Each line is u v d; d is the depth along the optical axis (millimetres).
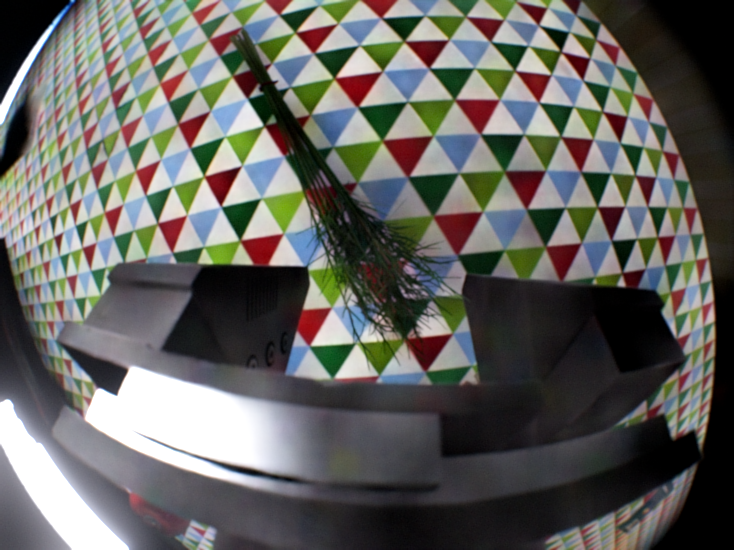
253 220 150
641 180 126
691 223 123
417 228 144
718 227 150
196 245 155
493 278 100
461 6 122
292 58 135
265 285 86
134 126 148
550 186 135
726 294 158
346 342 155
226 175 148
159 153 149
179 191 152
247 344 73
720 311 174
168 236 156
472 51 127
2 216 181
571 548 175
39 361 191
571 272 140
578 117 126
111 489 195
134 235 159
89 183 157
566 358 52
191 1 130
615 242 134
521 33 121
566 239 138
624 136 123
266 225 150
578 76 121
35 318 189
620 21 135
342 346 156
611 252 135
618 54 112
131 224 158
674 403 143
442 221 143
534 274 142
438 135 137
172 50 138
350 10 128
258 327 81
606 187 130
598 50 115
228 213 151
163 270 50
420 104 135
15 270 186
